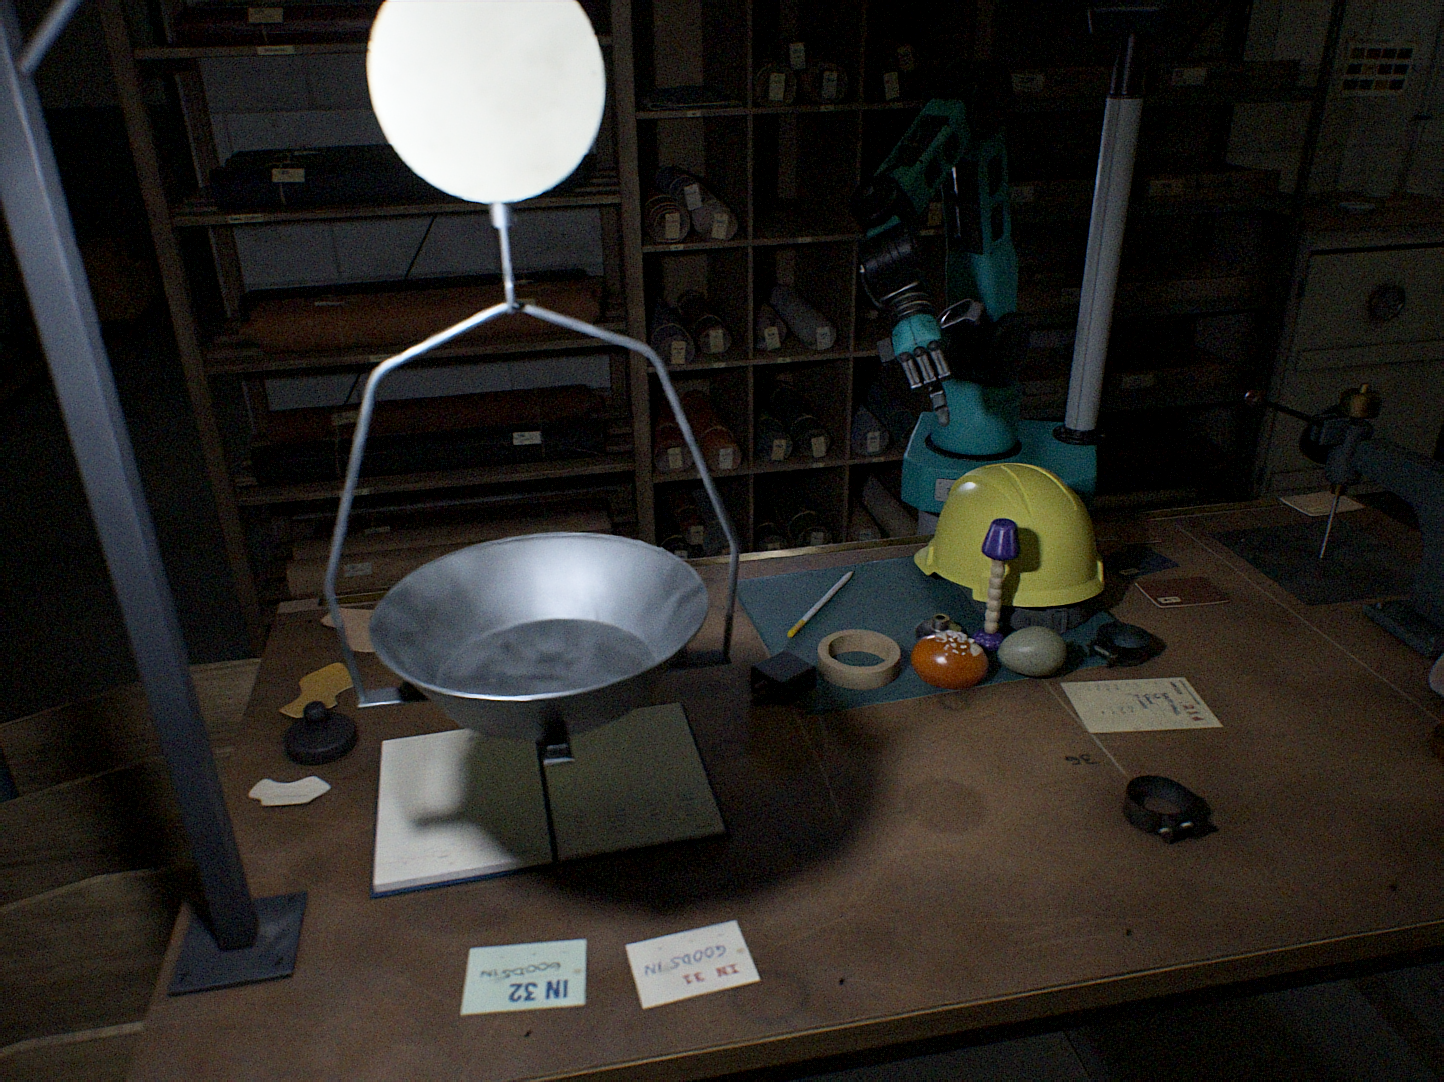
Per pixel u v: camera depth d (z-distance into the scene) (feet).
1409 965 3.668
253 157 8.756
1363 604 4.837
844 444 9.992
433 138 2.314
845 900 3.314
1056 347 12.065
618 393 11.177
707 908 3.295
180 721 2.809
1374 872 3.380
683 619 2.997
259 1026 2.943
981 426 5.924
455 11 2.220
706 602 2.905
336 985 3.062
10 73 2.137
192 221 8.150
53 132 20.488
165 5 9.003
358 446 2.624
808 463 9.931
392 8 2.197
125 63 7.583
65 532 12.560
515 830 3.550
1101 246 5.744
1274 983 3.573
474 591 3.202
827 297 10.048
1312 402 11.204
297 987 3.058
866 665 4.463
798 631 4.711
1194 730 4.040
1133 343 11.956
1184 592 4.943
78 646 10.296
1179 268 11.168
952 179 9.240
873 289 11.349
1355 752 3.908
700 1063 2.886
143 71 7.854
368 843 3.577
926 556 5.144
